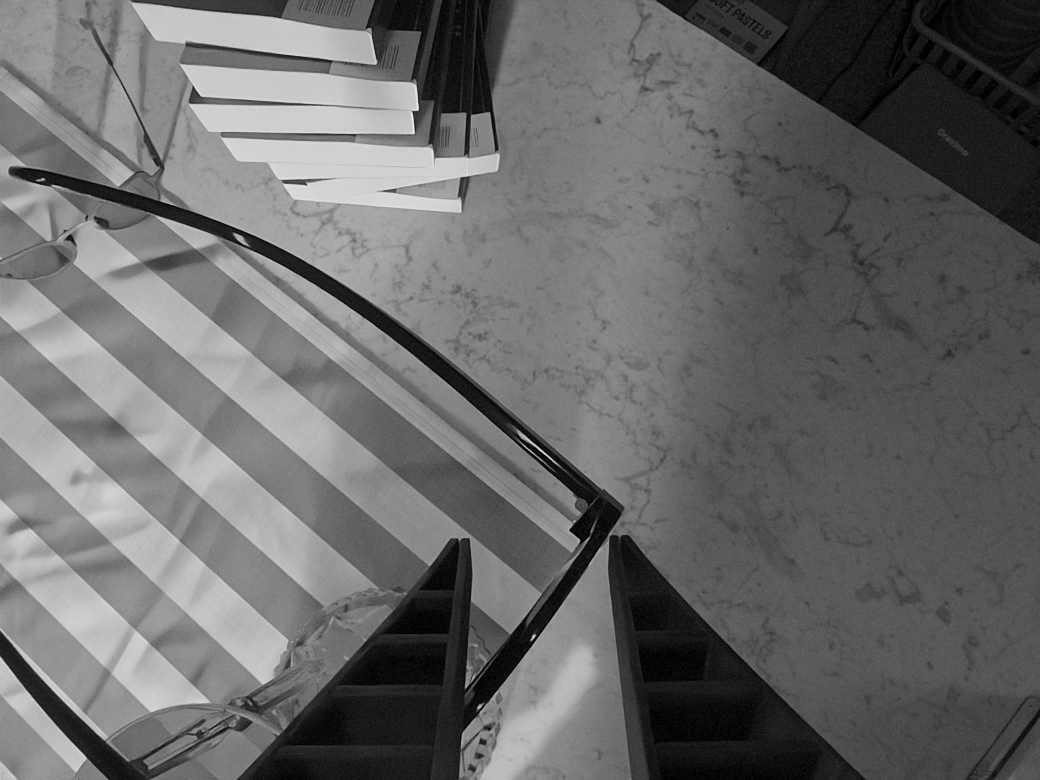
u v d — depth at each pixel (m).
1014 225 1.192
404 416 0.455
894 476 0.418
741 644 0.416
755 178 0.450
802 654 0.412
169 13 0.325
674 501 0.431
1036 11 0.969
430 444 0.451
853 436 0.424
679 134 0.459
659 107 0.463
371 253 0.472
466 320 0.459
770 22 1.155
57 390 0.484
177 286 0.484
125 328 0.484
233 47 0.339
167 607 0.456
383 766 0.115
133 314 0.485
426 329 0.461
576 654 0.426
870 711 0.404
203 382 0.473
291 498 0.456
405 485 0.449
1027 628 0.400
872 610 0.410
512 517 0.439
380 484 0.451
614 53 0.471
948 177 1.064
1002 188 1.053
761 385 0.433
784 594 0.417
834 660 0.409
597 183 0.461
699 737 0.129
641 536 0.430
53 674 0.459
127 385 0.479
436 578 0.153
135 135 0.504
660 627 0.148
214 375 0.473
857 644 0.409
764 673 0.413
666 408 0.438
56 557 0.469
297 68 0.333
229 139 0.387
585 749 0.418
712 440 0.433
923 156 1.072
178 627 0.454
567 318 0.452
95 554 0.466
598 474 0.438
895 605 0.409
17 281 0.499
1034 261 0.425
